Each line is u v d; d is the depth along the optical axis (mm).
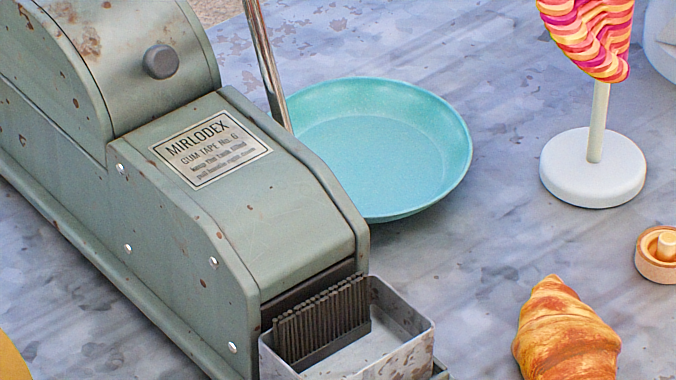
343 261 1207
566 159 1364
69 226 1320
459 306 1286
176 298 1246
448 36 1490
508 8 1514
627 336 1263
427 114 1404
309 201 1197
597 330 1215
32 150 1333
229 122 1239
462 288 1298
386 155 1387
